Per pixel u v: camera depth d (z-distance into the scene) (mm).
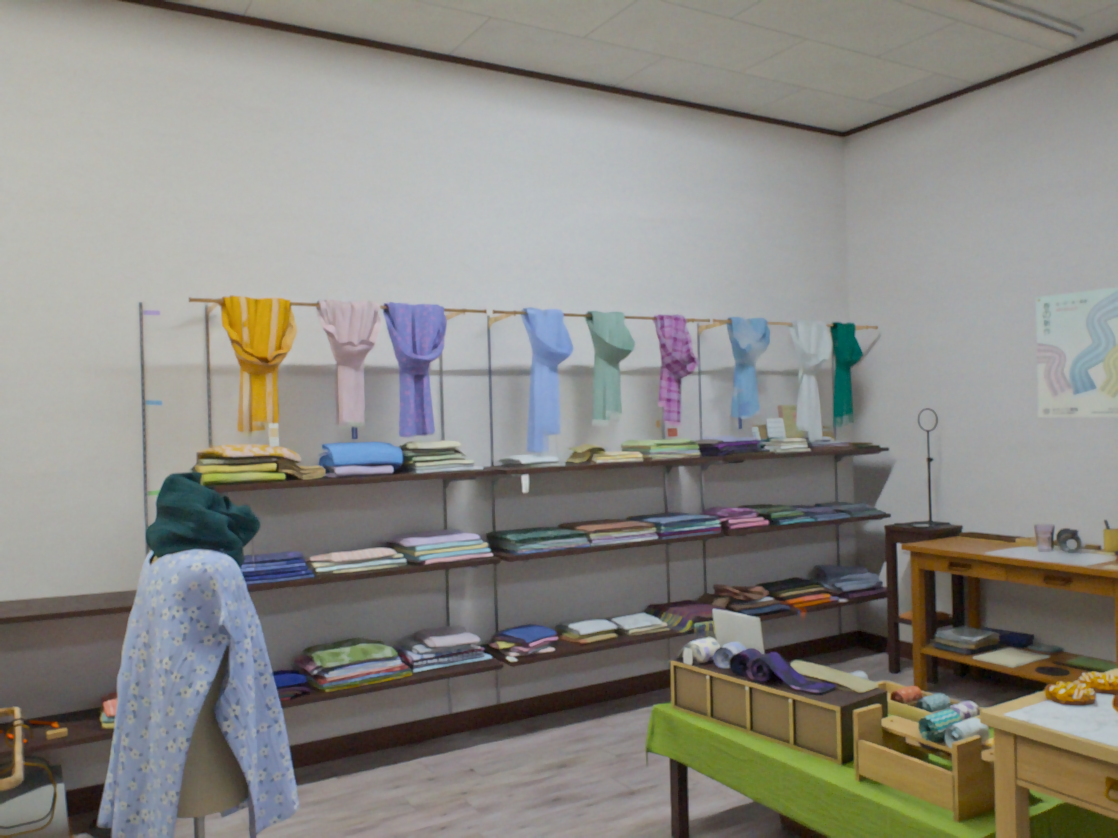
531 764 3775
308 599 3849
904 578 5235
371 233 4017
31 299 3348
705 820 3207
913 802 2277
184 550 2001
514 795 3467
